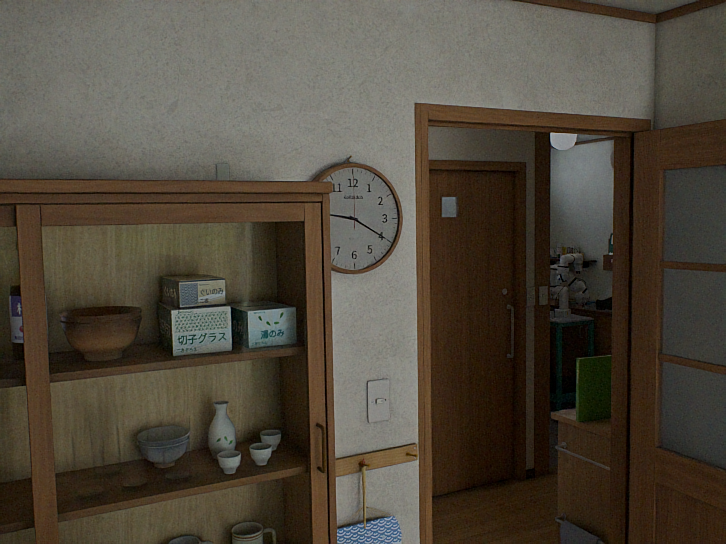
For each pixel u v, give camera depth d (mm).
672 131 2361
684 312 2374
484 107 2202
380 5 2008
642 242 2503
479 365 4604
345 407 2040
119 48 1687
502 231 4620
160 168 1750
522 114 2273
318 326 1622
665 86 2508
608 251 6559
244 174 1852
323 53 1935
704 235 2287
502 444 4740
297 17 1893
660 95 2530
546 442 4853
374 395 2075
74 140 1653
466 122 2193
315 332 1619
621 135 2540
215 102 1804
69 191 1332
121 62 1691
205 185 1452
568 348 6554
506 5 2216
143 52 1713
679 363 2391
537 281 4718
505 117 2241
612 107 2460
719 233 2236
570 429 3141
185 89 1766
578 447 3102
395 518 2108
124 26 1689
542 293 4736
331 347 1636
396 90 2050
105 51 1672
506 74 2234
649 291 2486
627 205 2590
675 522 2448
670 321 2429
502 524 4088
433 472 4487
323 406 1642
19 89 1592
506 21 2220
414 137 2090
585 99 2398
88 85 1660
